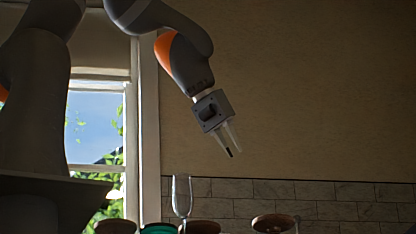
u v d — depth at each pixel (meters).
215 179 2.972
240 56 3.234
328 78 3.260
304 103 3.189
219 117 2.343
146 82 3.090
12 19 3.218
